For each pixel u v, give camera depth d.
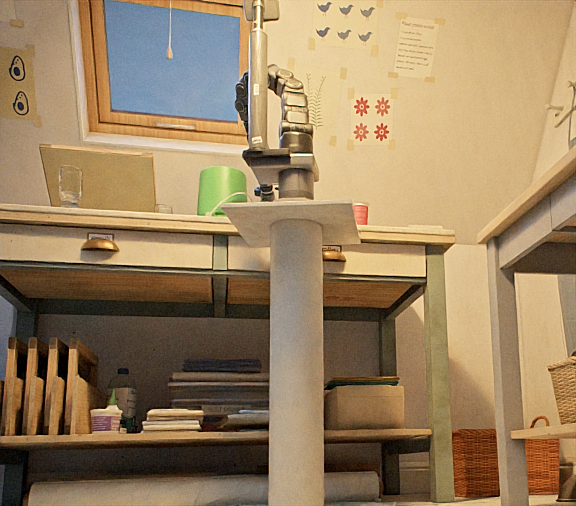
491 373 3.102
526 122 2.966
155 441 2.157
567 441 2.739
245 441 2.364
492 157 3.012
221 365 2.564
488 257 2.016
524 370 3.133
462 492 2.491
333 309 2.921
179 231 2.134
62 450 2.654
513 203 1.802
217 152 2.781
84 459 2.665
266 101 2.007
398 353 3.022
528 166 3.064
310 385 1.841
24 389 2.128
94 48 2.671
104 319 2.776
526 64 2.848
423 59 2.760
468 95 2.863
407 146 2.918
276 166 1.958
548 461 2.569
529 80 2.882
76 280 2.284
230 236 2.169
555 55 2.853
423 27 2.703
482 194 3.087
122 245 2.090
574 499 2.076
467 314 3.130
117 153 2.331
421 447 2.359
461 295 3.141
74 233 2.066
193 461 2.750
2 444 2.033
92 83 2.704
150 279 2.290
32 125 2.618
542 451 2.566
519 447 1.881
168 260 2.112
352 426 2.199
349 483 2.210
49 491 2.020
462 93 2.855
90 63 2.670
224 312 2.726
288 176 1.961
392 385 2.374
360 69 2.735
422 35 2.716
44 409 2.139
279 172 1.989
